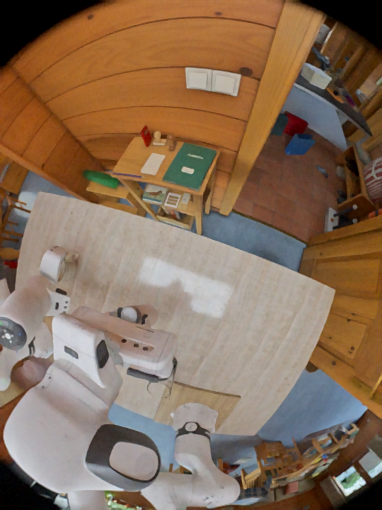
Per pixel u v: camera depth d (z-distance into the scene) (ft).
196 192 1.770
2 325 0.302
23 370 3.964
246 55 0.427
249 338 1.518
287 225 4.204
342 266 2.422
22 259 1.559
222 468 3.095
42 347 1.242
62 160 1.894
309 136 3.421
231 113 1.165
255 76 0.624
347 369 1.398
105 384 0.377
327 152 4.332
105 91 0.902
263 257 4.171
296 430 3.864
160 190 2.696
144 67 0.639
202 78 0.758
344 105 2.050
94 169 2.916
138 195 2.601
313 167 4.296
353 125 3.331
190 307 1.533
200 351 1.515
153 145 1.802
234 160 1.984
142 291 1.539
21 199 4.320
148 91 0.988
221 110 1.159
